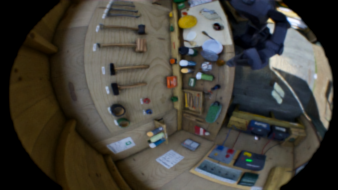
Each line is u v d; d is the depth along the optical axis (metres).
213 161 0.662
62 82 0.295
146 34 0.586
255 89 1.134
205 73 0.846
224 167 0.476
